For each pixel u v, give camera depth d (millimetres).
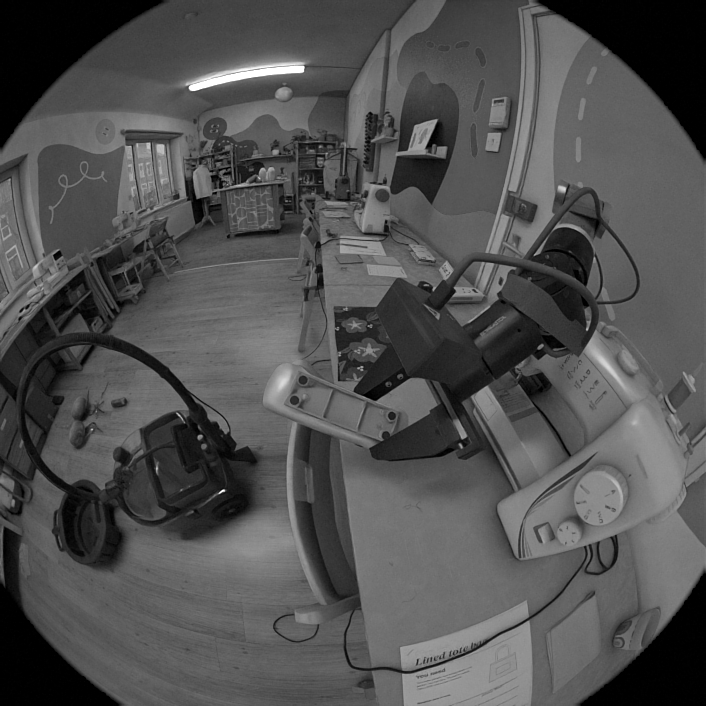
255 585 665
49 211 737
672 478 58
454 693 88
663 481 65
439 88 698
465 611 198
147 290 2273
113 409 1134
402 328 148
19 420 189
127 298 1944
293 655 456
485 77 396
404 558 266
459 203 915
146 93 969
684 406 147
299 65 1614
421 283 706
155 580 555
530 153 441
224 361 1517
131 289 1975
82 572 382
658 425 91
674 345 178
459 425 179
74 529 511
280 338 1711
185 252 3179
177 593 548
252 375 1449
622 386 140
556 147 335
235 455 942
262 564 736
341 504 491
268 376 1452
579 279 136
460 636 168
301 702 265
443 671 126
